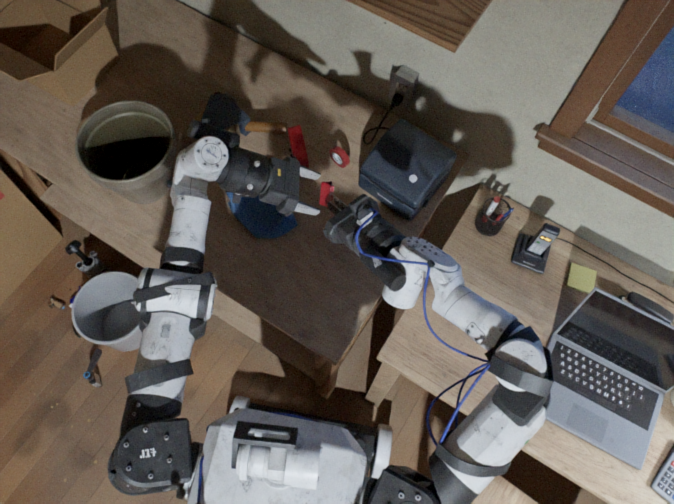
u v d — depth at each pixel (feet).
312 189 5.351
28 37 5.942
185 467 2.832
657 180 4.571
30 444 6.908
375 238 3.450
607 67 3.960
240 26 6.107
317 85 5.871
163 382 3.030
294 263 5.030
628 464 4.752
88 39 5.375
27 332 7.491
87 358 7.377
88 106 5.665
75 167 5.364
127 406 2.990
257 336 6.886
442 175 5.058
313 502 2.771
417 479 3.159
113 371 7.319
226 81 5.853
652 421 4.857
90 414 7.085
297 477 2.509
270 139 5.571
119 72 5.858
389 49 5.120
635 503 4.625
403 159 4.968
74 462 6.842
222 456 2.855
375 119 5.715
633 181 4.544
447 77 4.992
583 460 4.756
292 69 5.949
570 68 4.204
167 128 4.897
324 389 6.762
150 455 2.794
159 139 5.122
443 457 2.804
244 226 5.165
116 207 5.201
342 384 7.354
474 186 6.036
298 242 5.117
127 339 6.863
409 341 5.139
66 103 5.672
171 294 3.202
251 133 5.593
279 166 3.753
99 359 7.377
